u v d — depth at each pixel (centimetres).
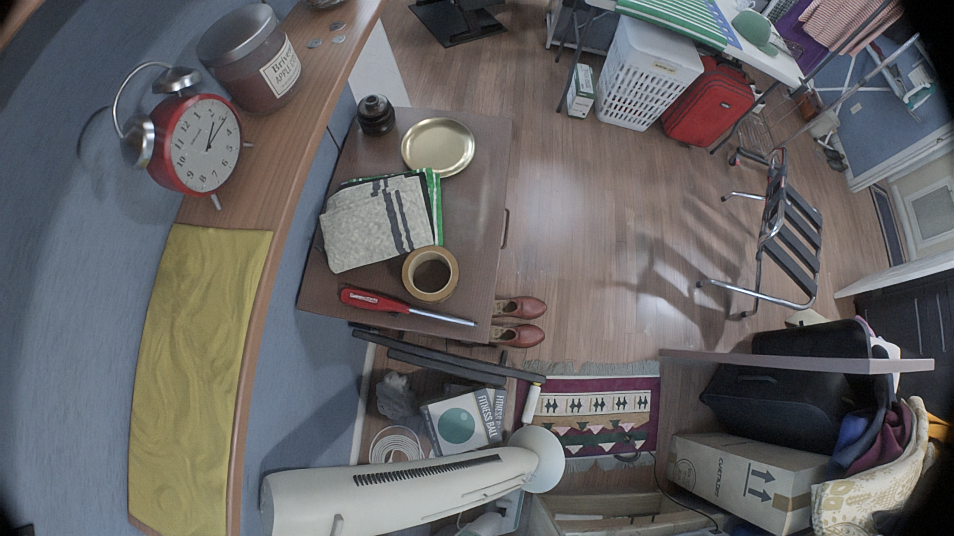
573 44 166.7
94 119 15.9
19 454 9.2
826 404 55.6
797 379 69.5
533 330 124.8
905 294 86.9
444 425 101.0
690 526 68.9
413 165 66.5
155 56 20.0
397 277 60.5
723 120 123.7
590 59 173.2
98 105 15.9
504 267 135.7
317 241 62.5
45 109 11.1
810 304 87.5
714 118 124.6
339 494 48.8
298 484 46.6
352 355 101.7
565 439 115.3
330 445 86.2
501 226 63.3
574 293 132.6
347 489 50.9
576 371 123.8
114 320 21.2
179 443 21.0
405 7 187.8
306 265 64.0
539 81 165.7
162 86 16.5
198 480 20.1
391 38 177.0
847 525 32.8
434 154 67.7
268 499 43.3
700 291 132.6
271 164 28.7
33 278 12.5
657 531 69.4
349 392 101.7
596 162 150.7
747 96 105.2
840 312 127.7
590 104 145.7
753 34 82.3
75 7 10.1
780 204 84.0
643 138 156.1
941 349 56.9
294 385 62.9
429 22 179.1
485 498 71.5
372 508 51.1
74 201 15.7
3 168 8.8
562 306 131.2
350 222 57.7
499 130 69.8
